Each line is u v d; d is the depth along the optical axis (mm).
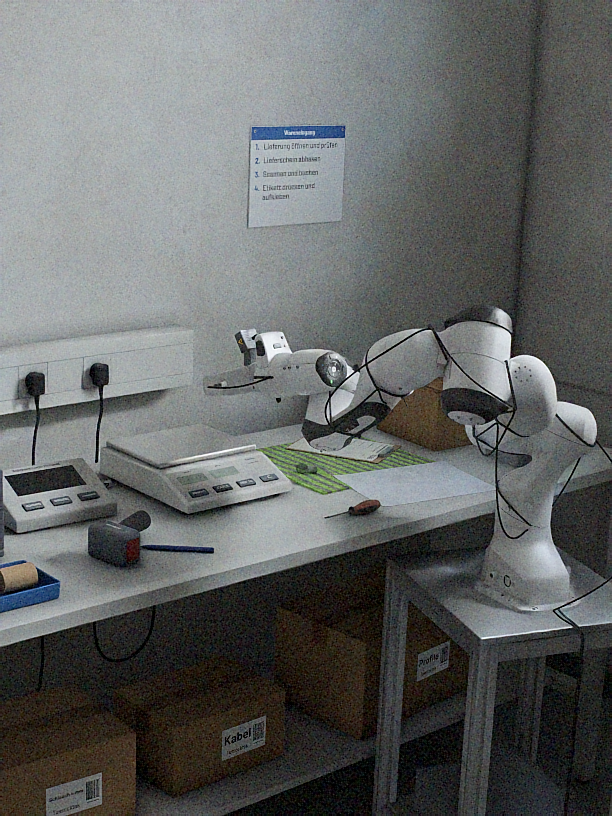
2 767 2625
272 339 2815
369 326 3723
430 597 2817
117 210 3139
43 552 2597
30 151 2967
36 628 2304
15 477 2775
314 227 3524
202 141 3247
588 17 3760
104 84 3047
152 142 3159
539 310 4033
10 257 2992
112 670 3416
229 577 2554
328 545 2701
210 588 2530
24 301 3037
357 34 3477
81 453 3219
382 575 3528
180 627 3527
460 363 2478
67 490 2785
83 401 3114
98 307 3163
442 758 3637
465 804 2716
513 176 3960
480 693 2649
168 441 3017
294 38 3353
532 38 3887
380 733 3106
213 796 2938
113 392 3161
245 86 3292
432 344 2506
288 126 3396
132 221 3171
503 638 2635
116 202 3133
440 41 3664
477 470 3191
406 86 3621
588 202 3847
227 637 3638
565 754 3680
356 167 3571
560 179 3909
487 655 2641
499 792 2995
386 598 3027
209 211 3304
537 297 4032
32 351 3002
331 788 3472
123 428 3280
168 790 2930
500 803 2951
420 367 2501
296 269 3516
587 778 3525
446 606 2759
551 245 3966
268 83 3333
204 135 3247
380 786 3116
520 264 4061
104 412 3236
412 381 2533
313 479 3067
